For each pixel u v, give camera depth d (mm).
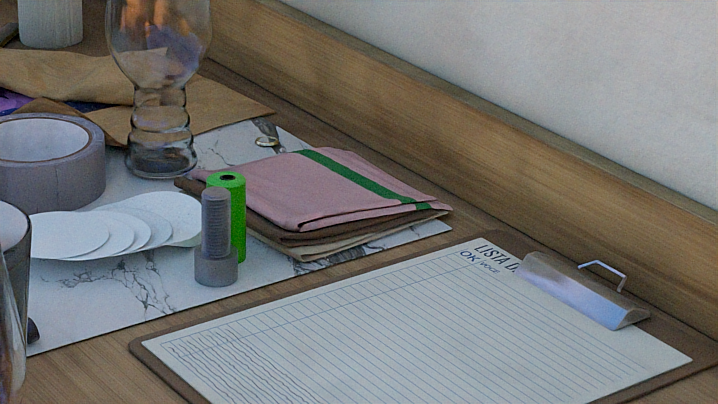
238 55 1467
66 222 1142
